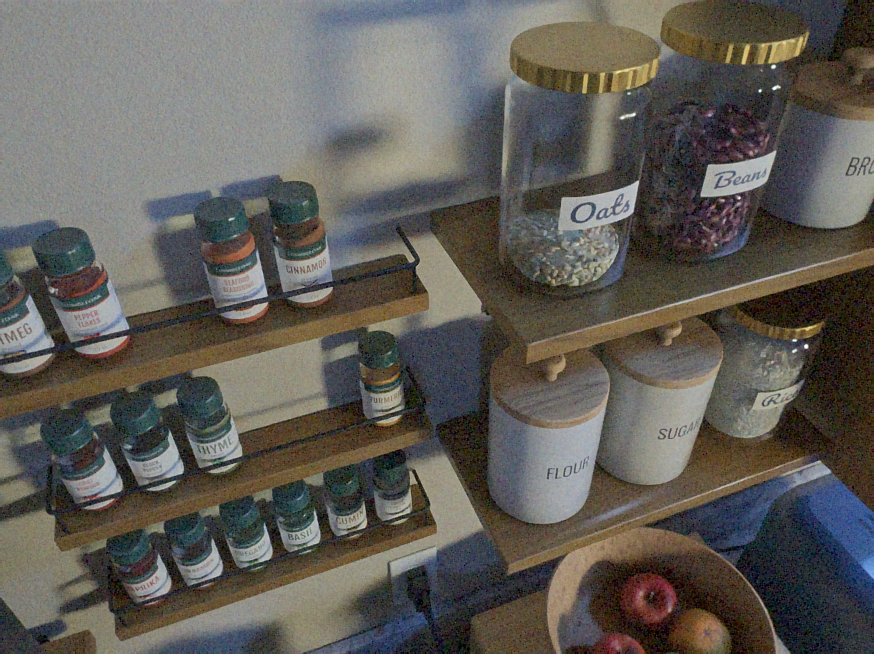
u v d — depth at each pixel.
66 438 0.602
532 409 0.638
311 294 0.597
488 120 0.618
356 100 0.564
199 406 0.632
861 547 0.935
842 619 0.923
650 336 0.708
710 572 0.955
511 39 0.580
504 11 0.563
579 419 0.632
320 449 0.719
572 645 0.948
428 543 0.999
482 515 0.745
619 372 0.691
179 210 0.567
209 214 0.537
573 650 0.943
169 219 0.569
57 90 0.484
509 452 0.679
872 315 0.739
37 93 0.481
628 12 0.603
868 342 0.752
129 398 0.635
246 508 0.753
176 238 0.581
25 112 0.485
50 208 0.530
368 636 1.076
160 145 0.531
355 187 0.612
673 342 0.701
